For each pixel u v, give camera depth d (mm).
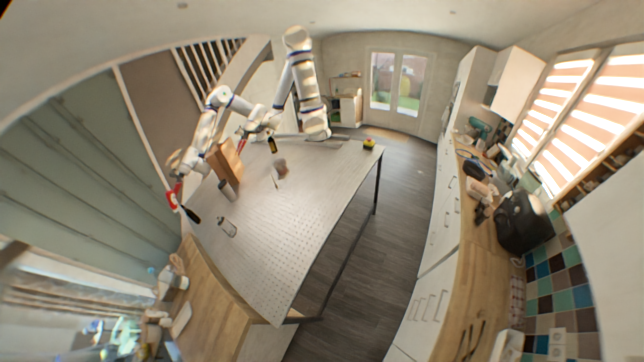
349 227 1704
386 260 1518
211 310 408
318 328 1171
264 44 709
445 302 580
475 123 1050
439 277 796
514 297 424
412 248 1581
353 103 2470
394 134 2982
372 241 1622
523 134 573
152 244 629
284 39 230
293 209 730
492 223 674
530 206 364
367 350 1072
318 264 1490
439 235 1115
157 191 602
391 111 2708
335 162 918
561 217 260
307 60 380
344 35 1186
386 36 1081
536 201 383
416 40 997
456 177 1002
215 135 1120
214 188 891
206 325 361
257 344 527
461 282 519
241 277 537
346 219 1756
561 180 279
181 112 497
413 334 728
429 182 2121
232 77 766
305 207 731
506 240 523
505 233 524
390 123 3002
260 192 803
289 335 922
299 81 482
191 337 299
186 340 278
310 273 1441
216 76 769
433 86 1741
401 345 790
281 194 783
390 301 1313
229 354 321
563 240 261
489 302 455
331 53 1622
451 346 386
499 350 293
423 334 611
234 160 783
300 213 713
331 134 1070
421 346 549
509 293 458
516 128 665
